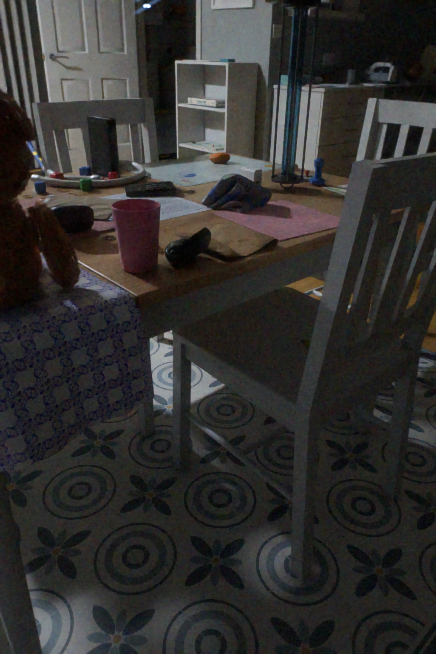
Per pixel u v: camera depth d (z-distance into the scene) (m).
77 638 1.020
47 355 0.623
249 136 3.872
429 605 1.097
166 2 5.471
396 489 1.349
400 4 4.369
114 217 0.748
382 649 1.014
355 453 1.513
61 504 1.320
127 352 0.698
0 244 0.616
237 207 1.121
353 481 1.413
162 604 1.087
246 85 3.669
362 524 1.283
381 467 1.463
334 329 0.853
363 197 0.722
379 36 4.337
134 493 1.358
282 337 1.206
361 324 1.273
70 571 1.151
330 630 1.045
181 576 1.146
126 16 4.489
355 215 0.741
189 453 1.429
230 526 1.270
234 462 1.469
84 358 0.659
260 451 1.512
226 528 1.264
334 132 3.651
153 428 1.565
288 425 1.022
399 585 1.137
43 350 0.619
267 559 1.189
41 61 4.842
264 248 0.886
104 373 0.685
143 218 0.735
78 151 4.660
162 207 1.113
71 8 4.170
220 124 4.114
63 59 4.274
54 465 1.444
